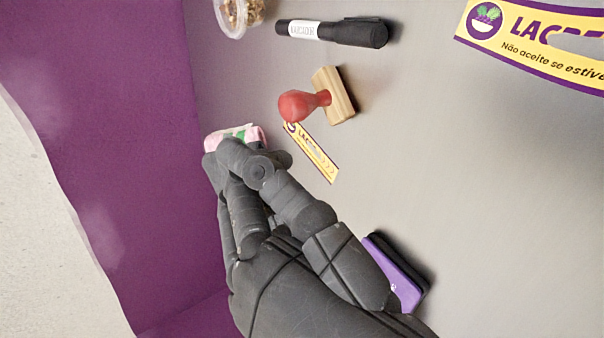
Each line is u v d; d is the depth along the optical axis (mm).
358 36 232
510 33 169
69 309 747
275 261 111
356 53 264
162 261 844
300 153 385
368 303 104
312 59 312
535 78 166
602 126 153
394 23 226
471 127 203
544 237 187
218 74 519
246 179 128
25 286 660
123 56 553
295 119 258
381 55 244
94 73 539
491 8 173
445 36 199
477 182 211
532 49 164
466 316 252
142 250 787
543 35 159
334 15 271
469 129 205
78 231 662
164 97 632
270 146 445
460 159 216
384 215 296
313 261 111
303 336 103
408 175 258
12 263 622
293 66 342
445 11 194
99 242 701
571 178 167
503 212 202
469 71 193
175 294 939
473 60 189
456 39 193
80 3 483
